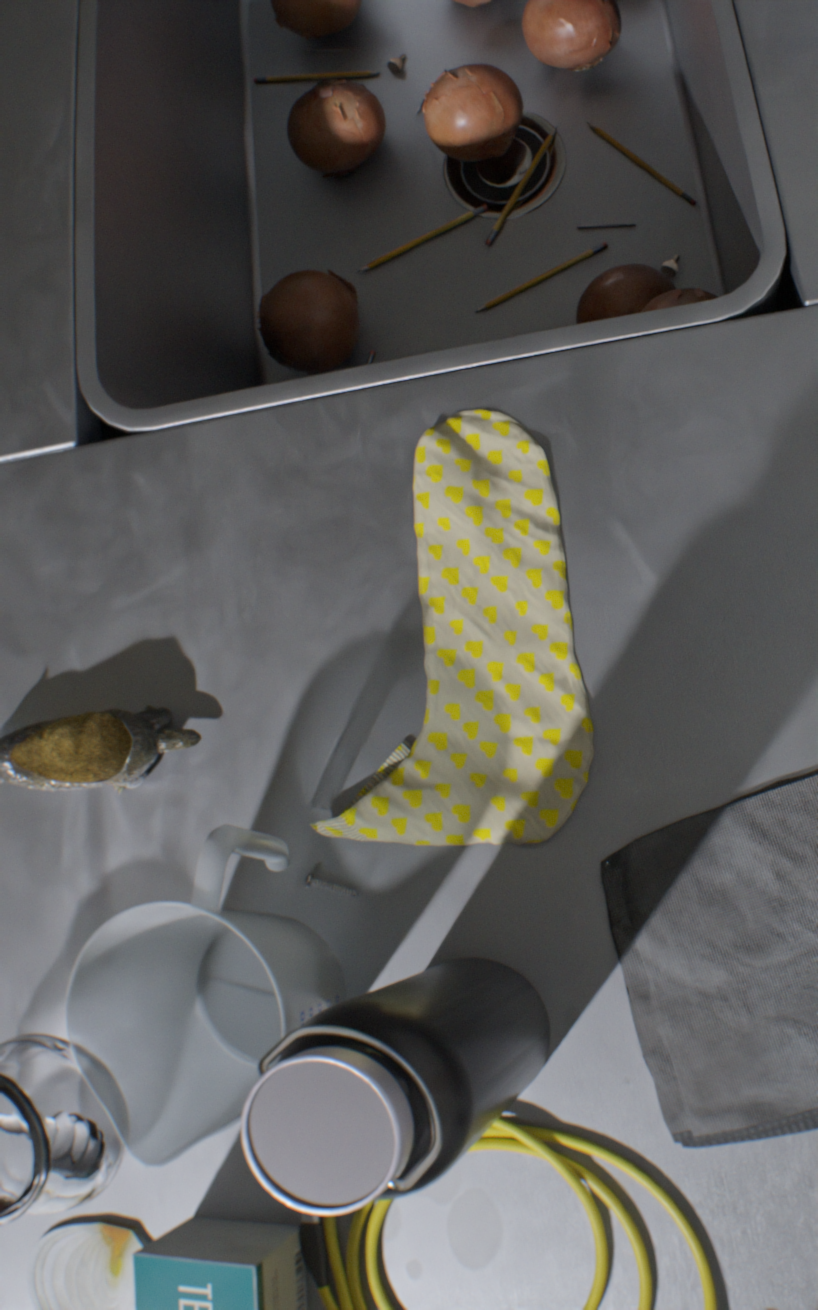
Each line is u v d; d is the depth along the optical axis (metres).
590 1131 0.601
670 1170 0.593
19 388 0.729
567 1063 0.611
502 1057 0.500
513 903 0.634
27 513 0.708
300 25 1.035
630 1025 0.614
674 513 0.681
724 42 0.753
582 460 0.692
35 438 0.720
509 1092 0.512
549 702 0.657
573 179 1.027
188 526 0.699
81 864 0.653
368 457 0.701
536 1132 0.597
